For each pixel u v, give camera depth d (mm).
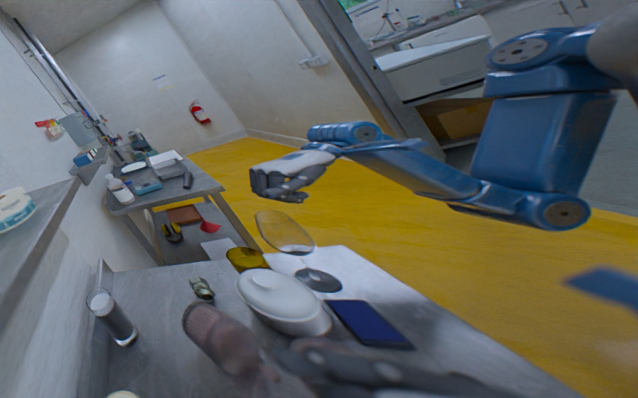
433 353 317
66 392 433
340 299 413
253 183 524
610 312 655
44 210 405
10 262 266
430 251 981
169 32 3131
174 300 559
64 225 796
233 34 2059
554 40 430
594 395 555
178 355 444
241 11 1787
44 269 585
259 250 984
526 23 1851
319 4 1273
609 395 548
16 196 409
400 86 1344
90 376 424
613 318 644
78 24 2971
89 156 1142
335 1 1250
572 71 419
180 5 2540
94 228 982
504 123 481
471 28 1922
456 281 855
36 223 358
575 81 417
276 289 407
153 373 432
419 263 956
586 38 397
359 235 1178
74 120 1531
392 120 1329
